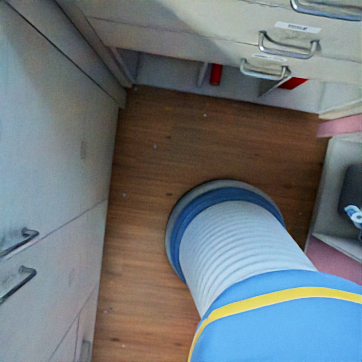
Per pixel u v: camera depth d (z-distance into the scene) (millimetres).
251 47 517
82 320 916
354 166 1021
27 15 386
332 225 1088
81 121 648
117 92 948
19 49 378
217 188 1022
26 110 414
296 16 395
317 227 1088
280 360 303
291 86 969
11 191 405
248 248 618
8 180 394
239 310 387
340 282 436
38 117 451
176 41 540
